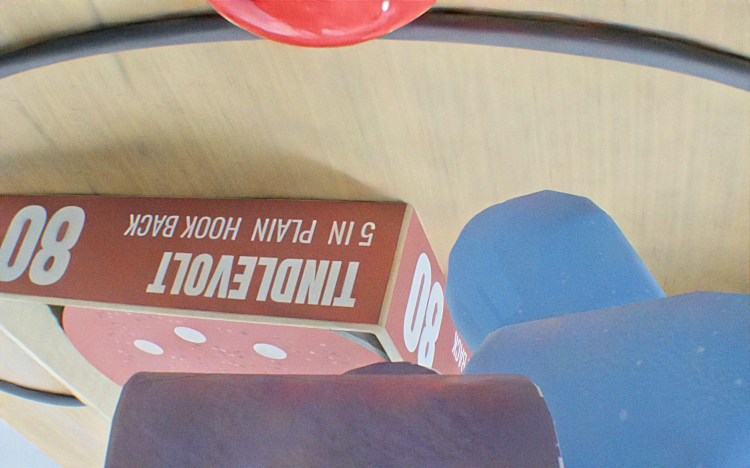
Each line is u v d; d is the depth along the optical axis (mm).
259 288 251
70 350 336
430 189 247
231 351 299
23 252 282
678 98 197
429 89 213
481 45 189
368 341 276
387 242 248
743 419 51
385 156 239
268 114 234
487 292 100
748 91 181
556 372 57
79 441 546
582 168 225
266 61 217
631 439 53
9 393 476
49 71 236
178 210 273
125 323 300
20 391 475
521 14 187
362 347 275
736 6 171
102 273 268
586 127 212
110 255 271
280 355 297
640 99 200
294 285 248
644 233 242
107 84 236
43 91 245
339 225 254
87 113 250
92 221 280
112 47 213
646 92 198
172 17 210
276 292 249
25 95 248
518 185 237
